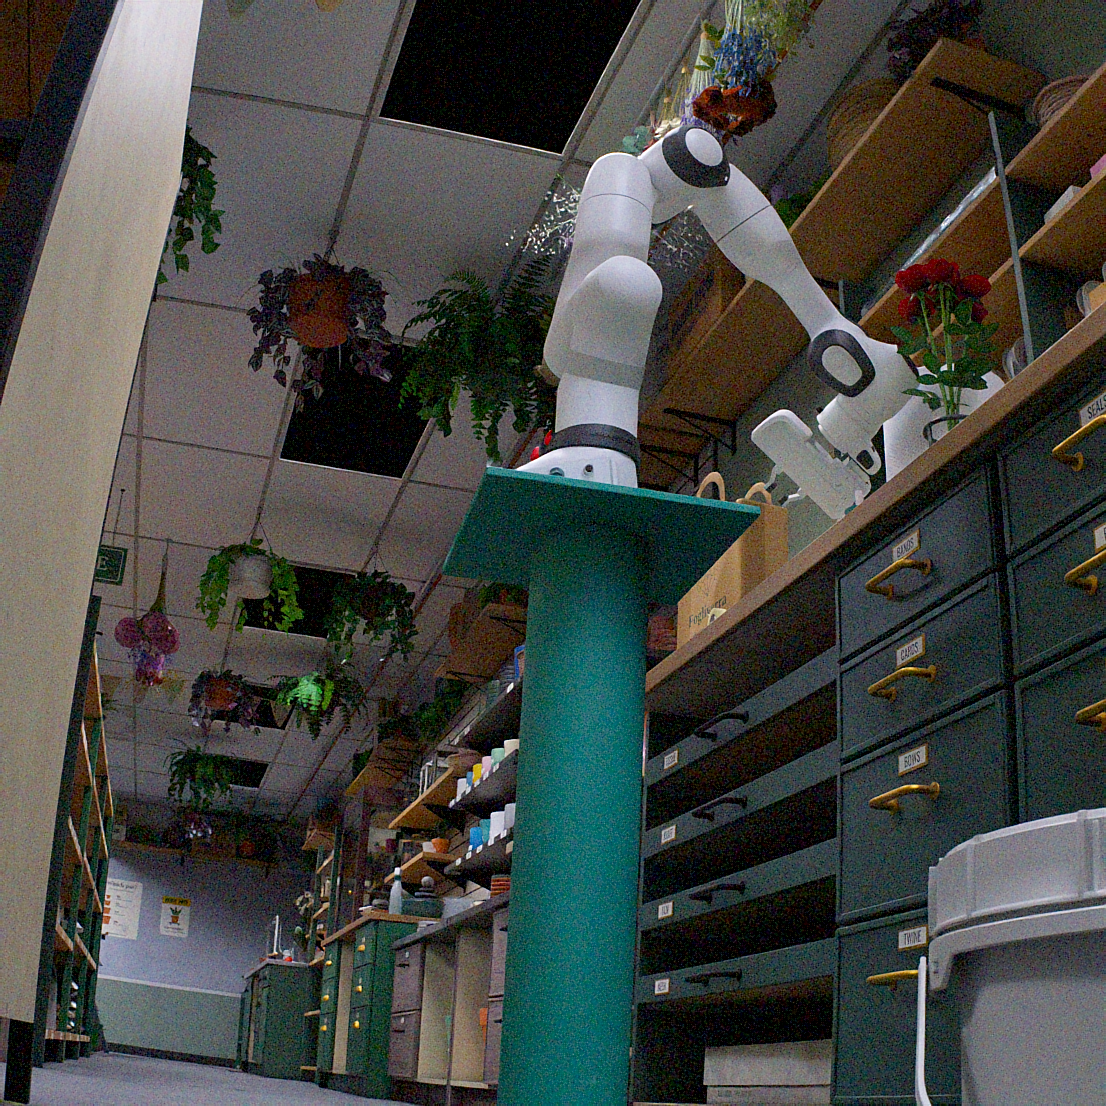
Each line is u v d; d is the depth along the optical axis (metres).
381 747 8.674
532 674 1.674
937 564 1.634
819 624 2.145
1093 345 1.315
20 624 1.349
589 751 1.602
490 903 4.342
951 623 1.579
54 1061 4.909
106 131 1.297
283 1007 9.429
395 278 4.640
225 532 6.852
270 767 11.767
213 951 13.583
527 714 1.661
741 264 2.110
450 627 6.961
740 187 2.074
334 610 6.495
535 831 1.583
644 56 3.530
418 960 5.456
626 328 1.811
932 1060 1.427
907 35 2.847
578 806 1.576
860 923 1.660
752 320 3.808
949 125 2.940
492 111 3.776
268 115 3.829
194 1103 2.933
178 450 5.987
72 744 4.165
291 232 4.399
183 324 4.971
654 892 2.509
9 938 1.532
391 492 6.296
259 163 4.050
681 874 2.537
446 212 4.267
